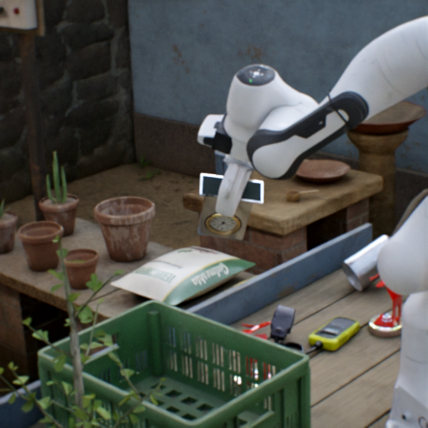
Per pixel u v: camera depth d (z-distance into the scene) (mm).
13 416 1931
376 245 2477
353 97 1729
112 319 2003
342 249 2620
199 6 5518
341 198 3783
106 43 5866
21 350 3572
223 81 5547
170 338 2212
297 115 1875
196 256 3236
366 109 1737
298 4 5063
